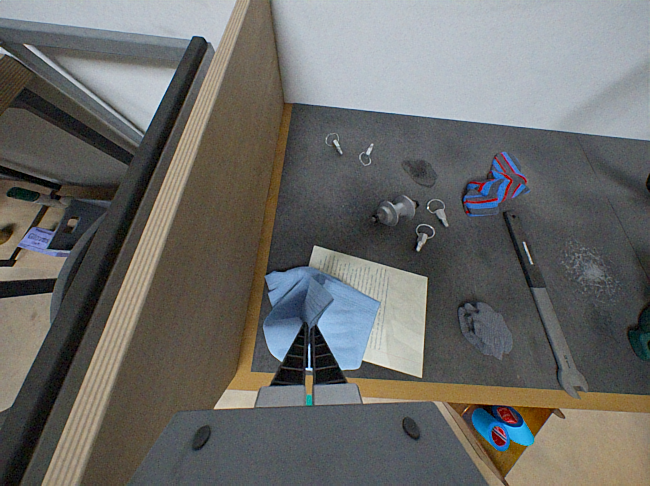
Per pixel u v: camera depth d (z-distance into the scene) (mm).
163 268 104
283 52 308
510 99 358
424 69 317
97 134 515
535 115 388
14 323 918
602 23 245
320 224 310
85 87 406
